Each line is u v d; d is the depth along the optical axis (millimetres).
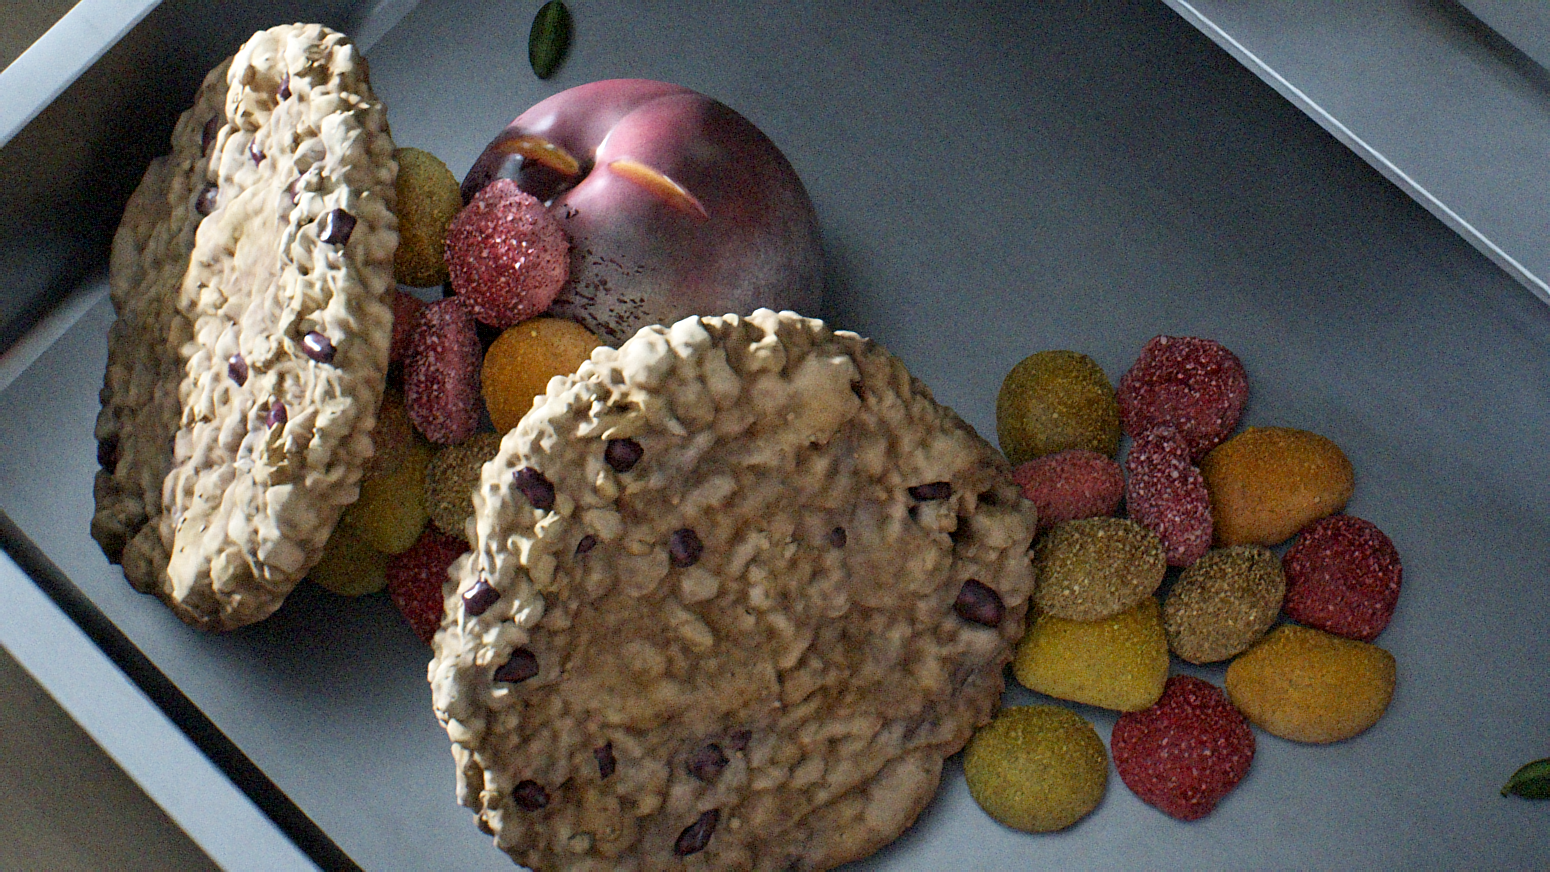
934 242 731
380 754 687
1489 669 688
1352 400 713
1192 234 730
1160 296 724
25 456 716
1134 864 673
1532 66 666
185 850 767
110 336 710
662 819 650
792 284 675
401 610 682
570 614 631
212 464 656
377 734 689
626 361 629
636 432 626
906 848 676
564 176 675
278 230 655
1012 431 703
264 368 640
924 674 661
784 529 644
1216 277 726
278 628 699
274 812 681
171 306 683
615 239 658
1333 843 674
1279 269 726
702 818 653
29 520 710
